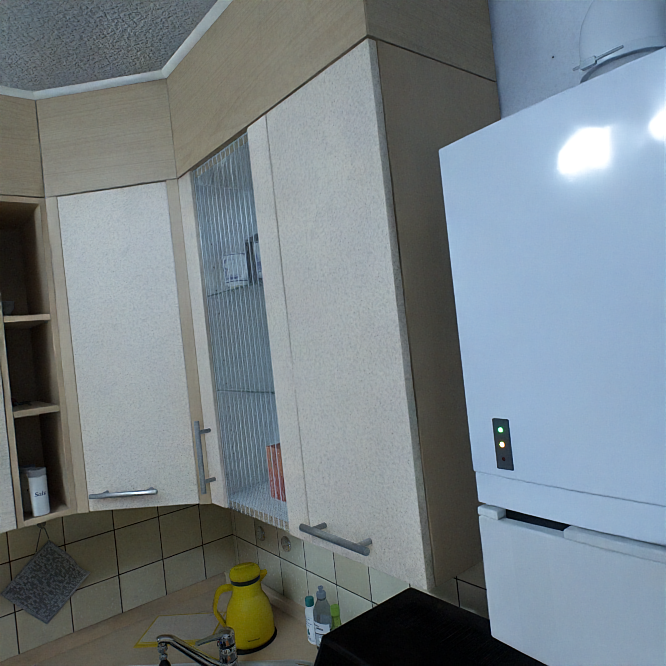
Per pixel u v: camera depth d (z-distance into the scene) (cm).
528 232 66.5
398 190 84.8
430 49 92.4
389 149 84.3
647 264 56.1
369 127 84.4
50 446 160.6
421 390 84.8
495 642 102.3
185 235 141.2
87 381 145.5
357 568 151.7
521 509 71.3
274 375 112.2
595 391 61.4
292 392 107.4
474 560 89.9
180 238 142.4
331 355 96.6
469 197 73.6
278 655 156.2
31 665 164.7
